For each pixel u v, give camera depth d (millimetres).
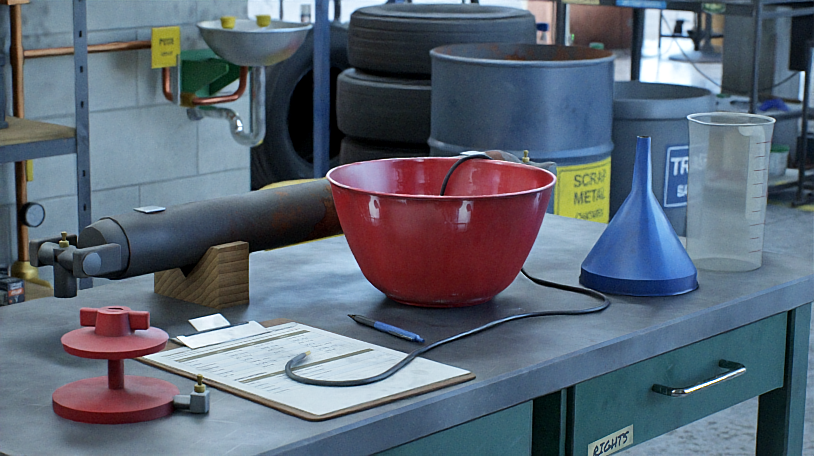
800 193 7642
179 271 2120
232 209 2120
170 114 4564
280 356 1866
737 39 8510
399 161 2262
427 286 2064
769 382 2313
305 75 7234
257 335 1949
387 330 1979
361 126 6087
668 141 5714
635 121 5681
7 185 4209
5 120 3889
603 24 14194
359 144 6175
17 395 1732
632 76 8484
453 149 5317
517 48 5728
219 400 1725
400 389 1753
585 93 5251
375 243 2059
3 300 3769
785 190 8021
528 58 5732
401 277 2068
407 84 5985
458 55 5652
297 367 1826
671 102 5669
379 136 6040
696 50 14313
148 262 2021
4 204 4211
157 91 4520
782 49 8428
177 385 1773
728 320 2157
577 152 5267
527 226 2070
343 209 2087
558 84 5199
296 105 7452
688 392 2081
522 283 2236
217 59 4611
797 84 8588
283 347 1902
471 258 2043
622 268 2182
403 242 2036
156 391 1698
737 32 8504
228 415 1678
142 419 1656
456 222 2015
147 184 4540
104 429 1631
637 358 2013
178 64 4374
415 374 1806
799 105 7834
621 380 2042
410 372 1813
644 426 2095
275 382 1771
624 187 5743
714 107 5845
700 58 13469
